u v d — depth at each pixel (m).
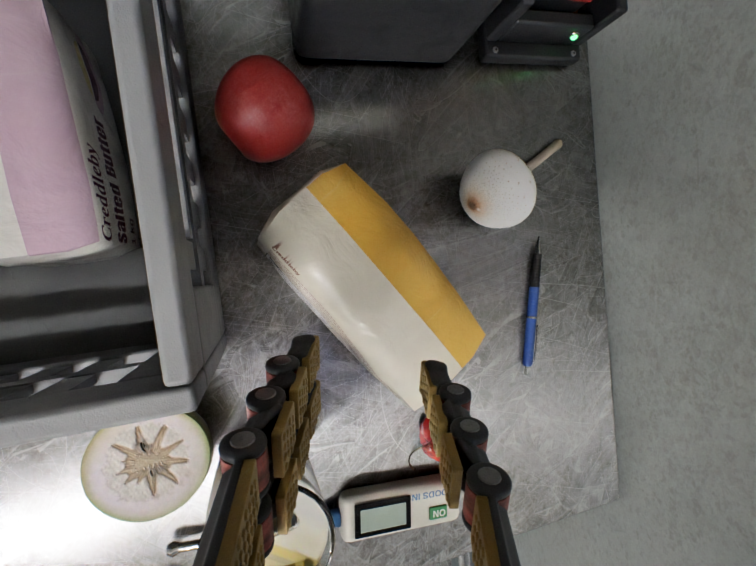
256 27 0.327
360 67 0.353
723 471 0.364
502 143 0.398
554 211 0.419
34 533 0.297
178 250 0.171
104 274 0.296
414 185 0.372
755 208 0.315
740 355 0.338
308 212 0.278
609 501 0.457
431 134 0.375
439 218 0.381
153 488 0.279
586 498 0.447
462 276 0.391
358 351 0.303
